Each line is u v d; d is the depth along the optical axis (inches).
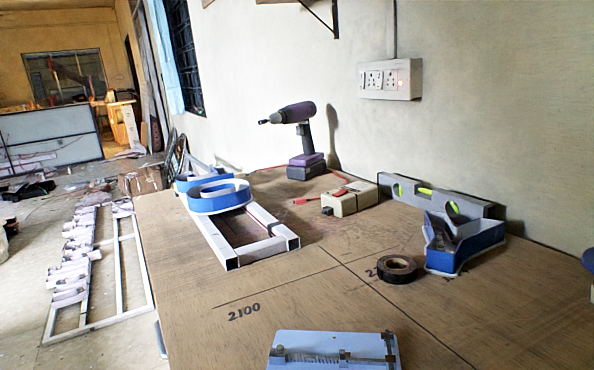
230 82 78.98
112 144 286.77
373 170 39.75
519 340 16.51
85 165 219.93
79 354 63.76
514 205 25.78
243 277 24.05
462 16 26.18
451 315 18.52
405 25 31.14
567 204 22.59
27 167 212.72
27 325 73.43
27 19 349.86
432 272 22.12
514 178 25.34
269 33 55.83
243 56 68.24
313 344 17.54
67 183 182.15
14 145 208.81
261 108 65.81
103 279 87.64
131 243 105.59
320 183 40.89
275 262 25.45
